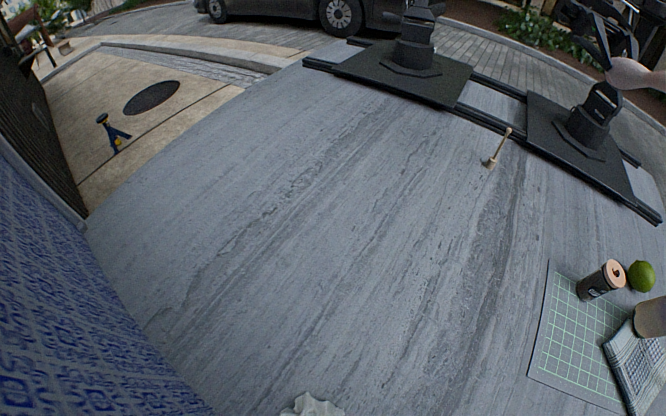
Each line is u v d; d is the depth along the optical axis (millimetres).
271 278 371
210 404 258
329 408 264
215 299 346
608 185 457
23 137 768
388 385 284
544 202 465
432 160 526
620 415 201
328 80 733
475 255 395
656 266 354
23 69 1515
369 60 753
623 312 305
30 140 866
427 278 373
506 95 743
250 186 477
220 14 3560
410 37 663
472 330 323
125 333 250
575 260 381
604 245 397
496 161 496
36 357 88
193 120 1826
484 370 287
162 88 2246
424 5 602
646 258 370
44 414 62
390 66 709
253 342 313
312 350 311
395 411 263
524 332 314
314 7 2734
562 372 266
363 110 632
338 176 493
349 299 354
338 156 527
